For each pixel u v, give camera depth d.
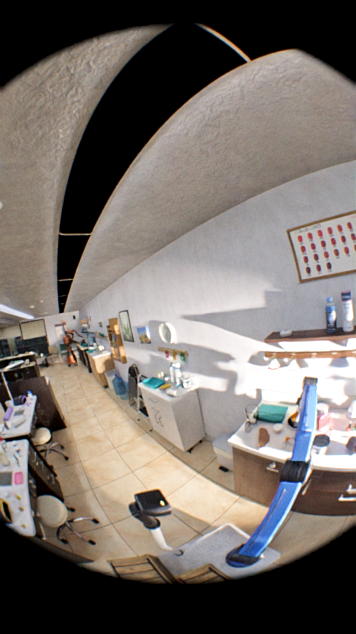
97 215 0.794
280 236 0.884
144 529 0.456
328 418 0.568
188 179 0.729
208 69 0.117
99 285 2.973
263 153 0.528
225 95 0.235
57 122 0.210
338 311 0.682
